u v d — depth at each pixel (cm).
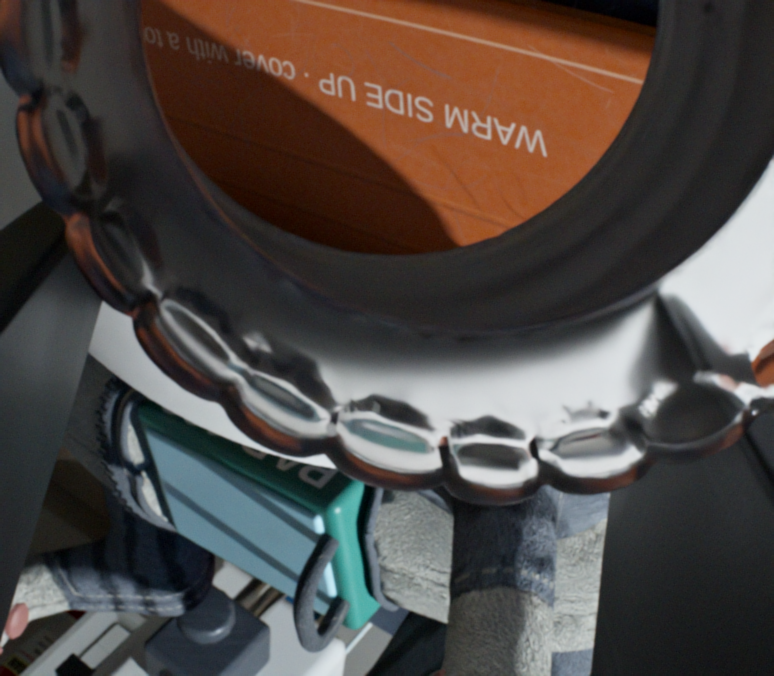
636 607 10.3
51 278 8.5
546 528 24.4
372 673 40.5
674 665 9.3
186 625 69.4
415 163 37.7
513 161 35.0
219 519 38.2
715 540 9.2
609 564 11.2
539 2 31.9
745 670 8.2
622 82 30.9
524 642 22.3
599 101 31.7
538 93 32.9
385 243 41.0
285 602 81.4
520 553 23.7
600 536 32.2
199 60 41.5
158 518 41.6
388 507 34.4
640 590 10.3
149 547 44.5
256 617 74.3
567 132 33.1
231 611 70.5
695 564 9.4
